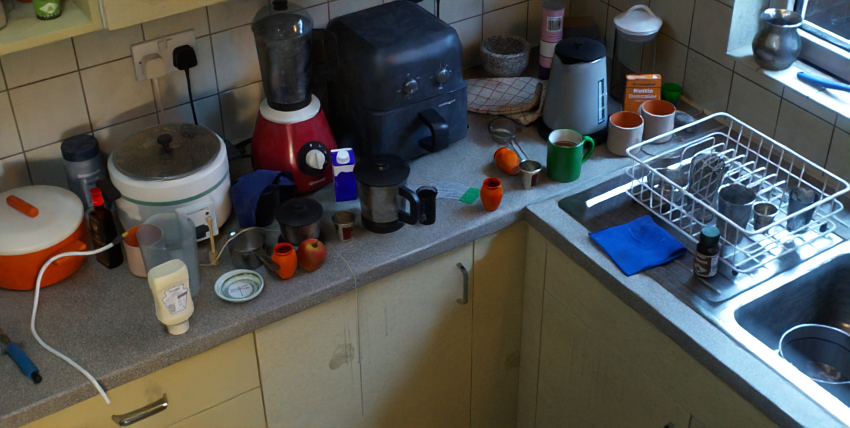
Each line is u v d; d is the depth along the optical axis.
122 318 2.099
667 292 2.147
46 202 2.199
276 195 2.297
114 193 2.209
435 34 2.411
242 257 2.194
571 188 2.443
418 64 2.383
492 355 2.622
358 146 2.513
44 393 1.937
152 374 2.057
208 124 2.552
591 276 2.296
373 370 2.406
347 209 2.387
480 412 2.709
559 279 2.409
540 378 2.629
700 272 2.172
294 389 2.294
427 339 2.457
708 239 2.126
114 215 2.376
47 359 2.008
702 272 2.170
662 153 2.423
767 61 2.491
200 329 2.071
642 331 2.204
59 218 2.158
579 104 2.528
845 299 2.294
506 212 2.372
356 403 2.428
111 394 2.025
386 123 2.410
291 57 2.274
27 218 2.153
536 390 2.667
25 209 2.150
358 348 2.343
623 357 2.295
